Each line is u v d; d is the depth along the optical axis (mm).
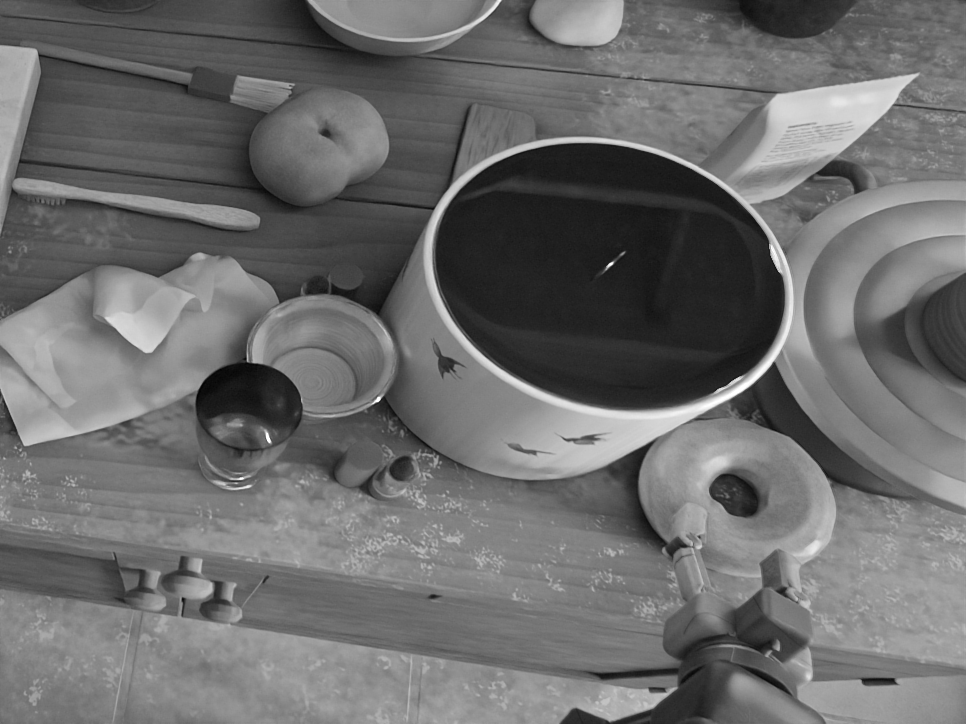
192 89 833
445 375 605
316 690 1372
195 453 715
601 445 597
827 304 625
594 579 669
